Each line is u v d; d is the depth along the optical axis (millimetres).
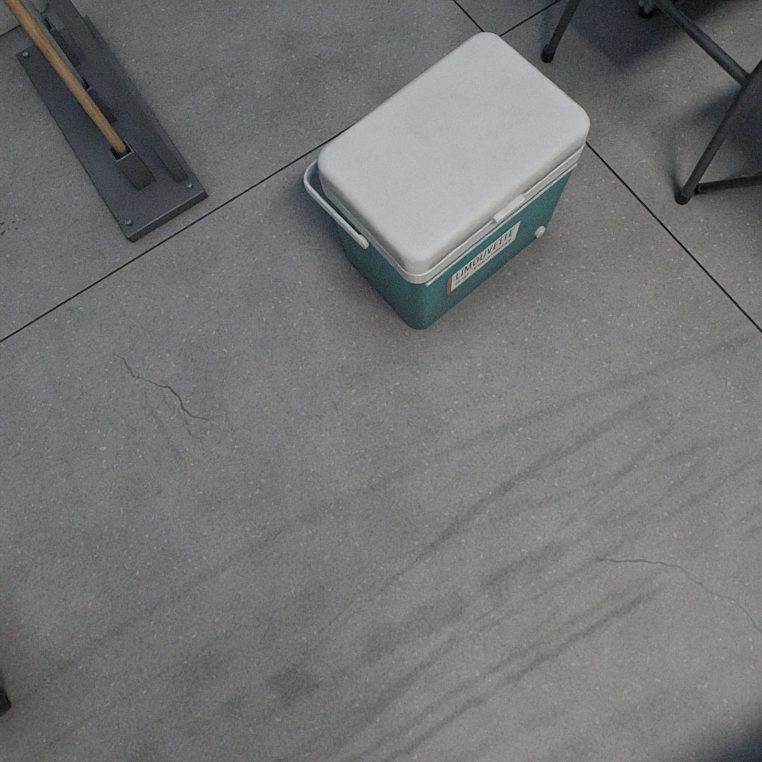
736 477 1163
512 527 1161
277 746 1082
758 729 1049
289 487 1205
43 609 1167
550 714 1072
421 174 970
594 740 1057
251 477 1214
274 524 1187
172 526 1197
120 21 1550
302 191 1385
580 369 1237
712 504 1152
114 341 1310
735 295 1262
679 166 1349
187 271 1346
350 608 1137
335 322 1294
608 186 1346
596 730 1061
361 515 1182
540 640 1105
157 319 1319
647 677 1079
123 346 1306
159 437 1247
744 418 1193
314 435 1230
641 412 1207
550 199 1142
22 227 1401
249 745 1084
